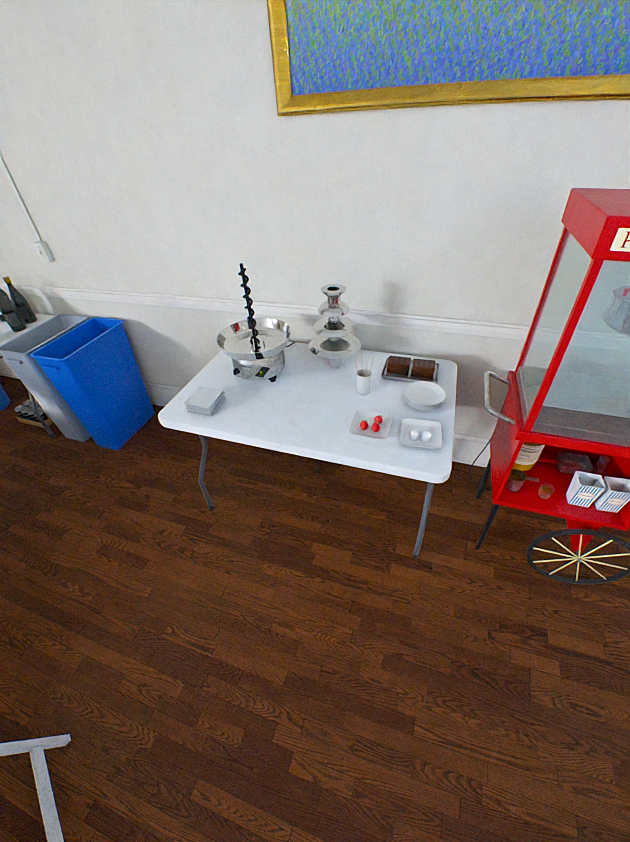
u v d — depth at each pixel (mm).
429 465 1239
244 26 1237
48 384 2196
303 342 2028
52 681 1416
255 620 1568
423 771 1162
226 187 1621
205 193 1668
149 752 1235
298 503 2037
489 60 1096
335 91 1264
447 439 1330
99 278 2208
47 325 2359
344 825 1075
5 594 1706
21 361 2074
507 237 1399
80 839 1069
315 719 1289
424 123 1259
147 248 1960
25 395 3051
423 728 1250
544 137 1179
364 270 1665
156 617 1597
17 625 1591
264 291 1901
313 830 1070
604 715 1235
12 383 3217
